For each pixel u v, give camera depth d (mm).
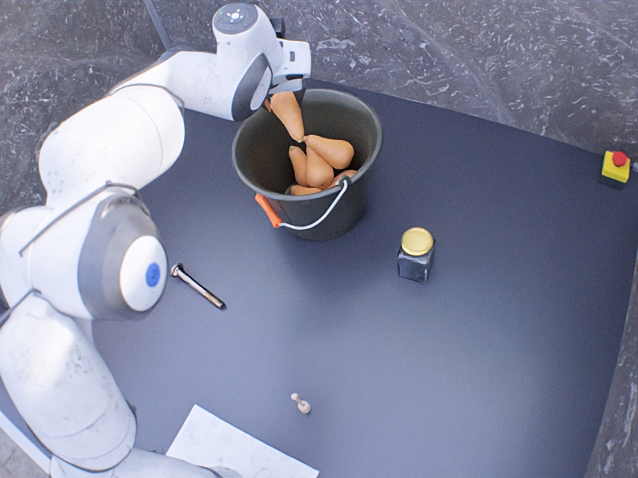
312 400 934
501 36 1012
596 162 1121
